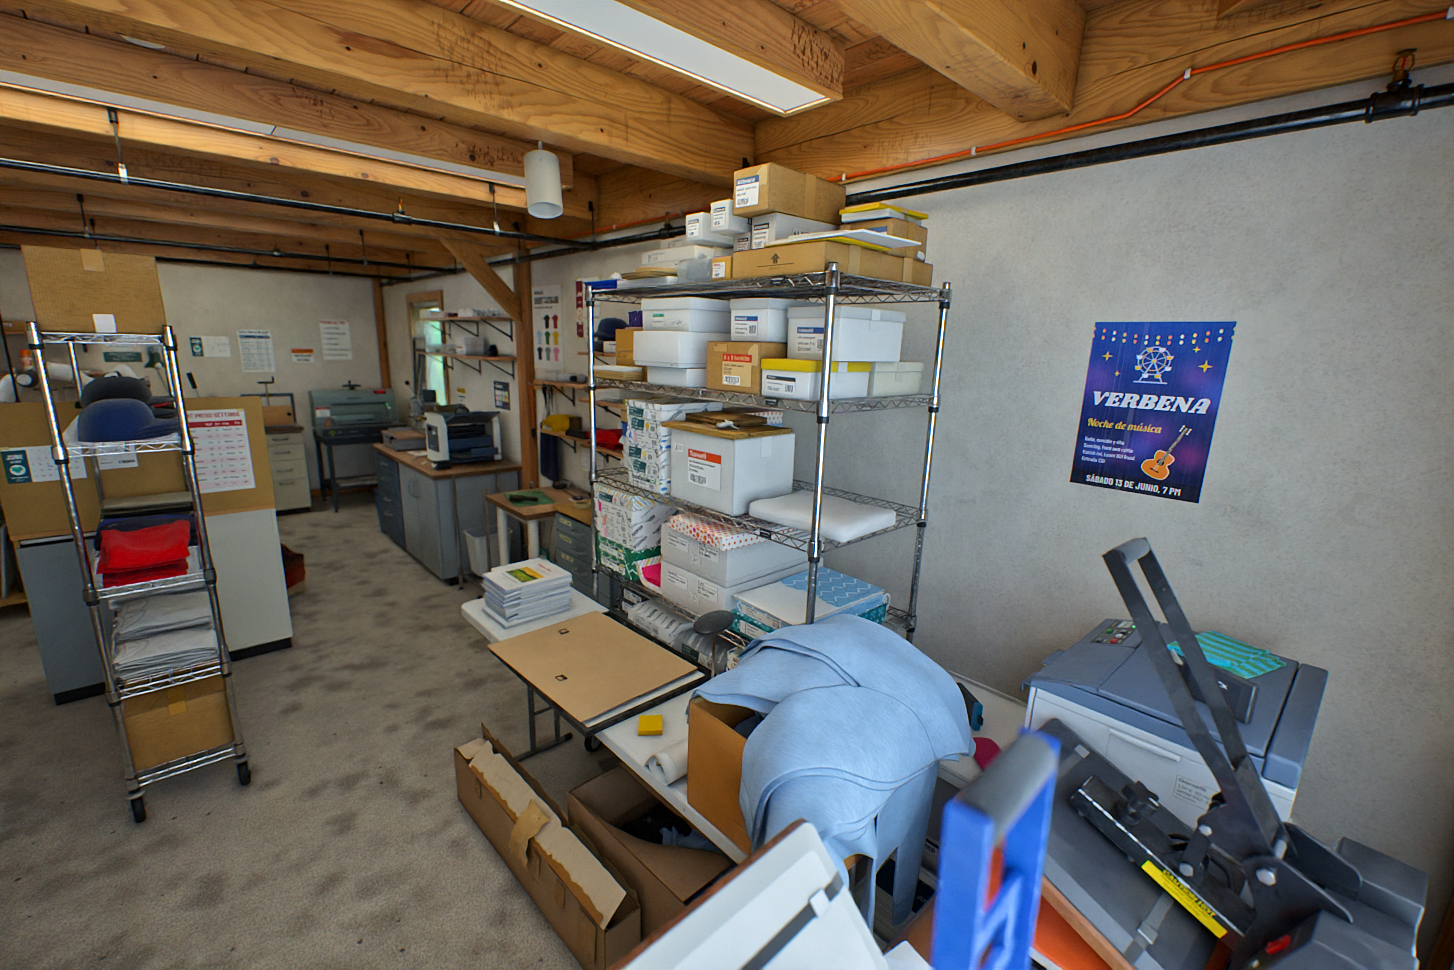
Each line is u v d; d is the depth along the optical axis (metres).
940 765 1.576
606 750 2.822
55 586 2.934
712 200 2.884
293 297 6.531
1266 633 1.621
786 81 1.867
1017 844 0.479
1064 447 1.927
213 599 2.327
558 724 2.825
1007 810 0.389
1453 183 1.293
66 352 5.500
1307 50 1.403
